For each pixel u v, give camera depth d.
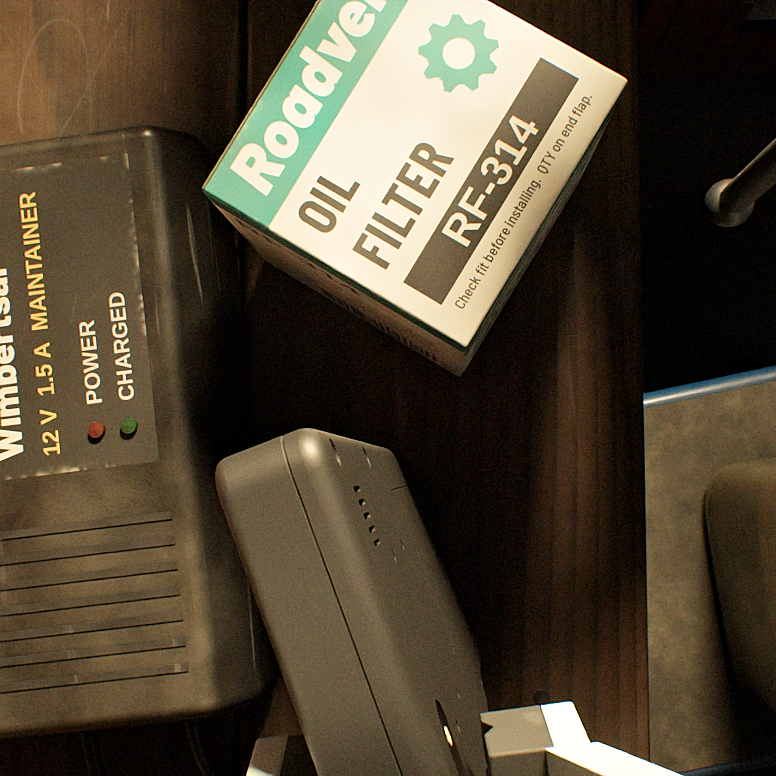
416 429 0.360
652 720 0.809
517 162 0.264
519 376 0.359
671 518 0.820
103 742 0.358
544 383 0.358
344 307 0.358
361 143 0.267
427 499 0.358
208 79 0.374
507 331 0.360
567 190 0.297
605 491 0.354
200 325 0.319
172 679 0.303
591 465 0.355
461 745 0.165
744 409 0.822
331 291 0.328
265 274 0.367
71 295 0.313
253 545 0.139
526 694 0.351
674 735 0.807
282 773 0.146
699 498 0.819
